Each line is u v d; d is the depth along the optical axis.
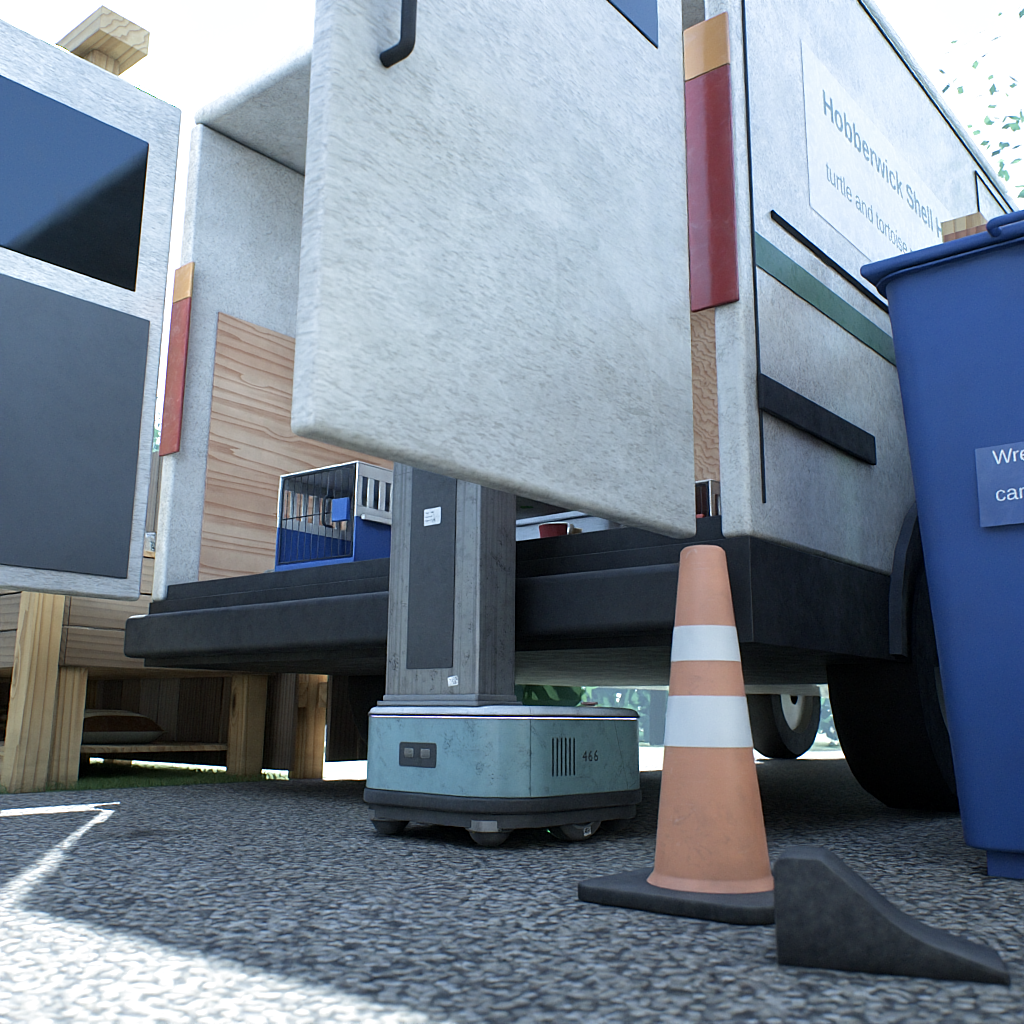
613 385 1.643
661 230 1.836
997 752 1.527
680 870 1.273
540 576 2.019
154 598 3.050
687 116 2.066
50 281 2.852
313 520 2.978
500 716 1.798
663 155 1.879
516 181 1.502
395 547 2.051
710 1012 0.811
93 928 1.100
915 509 2.514
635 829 2.116
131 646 2.899
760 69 2.146
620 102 1.777
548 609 1.970
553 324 1.531
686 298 1.880
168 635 2.789
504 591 1.927
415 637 1.966
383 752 1.943
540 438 1.470
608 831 2.074
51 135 2.907
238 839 1.882
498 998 0.845
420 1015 0.795
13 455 2.708
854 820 2.349
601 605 1.893
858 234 2.482
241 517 3.274
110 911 1.194
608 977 0.916
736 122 2.019
